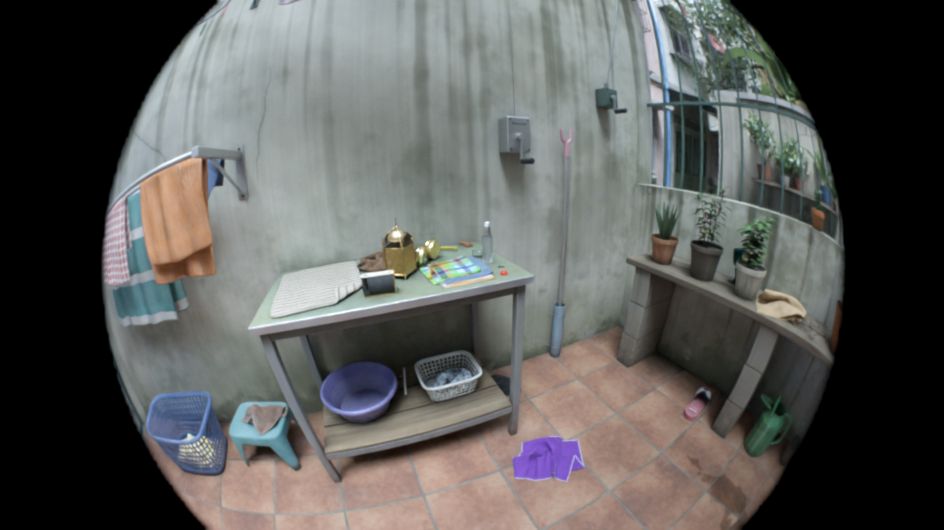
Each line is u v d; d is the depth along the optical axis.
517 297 0.903
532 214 1.353
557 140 1.284
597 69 1.241
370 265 0.950
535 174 1.296
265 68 0.735
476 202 1.232
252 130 0.801
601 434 1.076
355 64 0.872
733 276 1.065
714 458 0.782
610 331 1.833
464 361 1.324
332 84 0.868
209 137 0.726
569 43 1.141
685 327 1.371
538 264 1.454
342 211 1.036
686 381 1.276
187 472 0.603
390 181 1.072
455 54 0.993
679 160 5.599
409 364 1.348
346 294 0.760
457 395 1.089
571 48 1.154
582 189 1.422
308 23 0.731
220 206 0.830
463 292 0.805
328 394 0.991
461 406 1.056
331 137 0.935
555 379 1.451
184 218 0.605
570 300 1.620
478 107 1.103
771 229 0.829
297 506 0.726
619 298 1.803
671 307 1.456
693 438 0.926
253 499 0.681
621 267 1.718
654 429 1.038
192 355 0.901
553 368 1.538
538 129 1.231
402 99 0.986
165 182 0.525
